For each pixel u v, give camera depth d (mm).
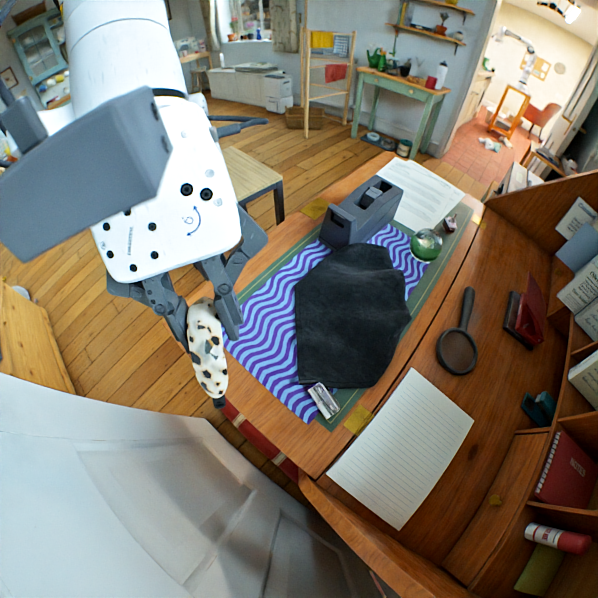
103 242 129
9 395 180
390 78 1406
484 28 833
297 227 508
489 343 382
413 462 296
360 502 277
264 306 421
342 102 2149
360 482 287
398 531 251
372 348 372
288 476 884
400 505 267
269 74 2118
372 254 449
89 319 1216
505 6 1592
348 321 389
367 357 368
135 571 139
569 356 271
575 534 95
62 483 166
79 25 51
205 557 246
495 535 181
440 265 463
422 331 397
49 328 1152
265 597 225
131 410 488
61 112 80
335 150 1988
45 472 155
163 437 513
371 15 1268
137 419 477
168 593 138
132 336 1171
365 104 2101
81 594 72
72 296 1295
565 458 189
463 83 1309
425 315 411
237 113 2516
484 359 368
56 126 81
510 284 444
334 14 1420
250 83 2384
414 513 262
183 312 185
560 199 386
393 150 2028
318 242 486
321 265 437
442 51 1209
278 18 1634
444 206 554
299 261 464
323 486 290
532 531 150
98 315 1230
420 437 312
